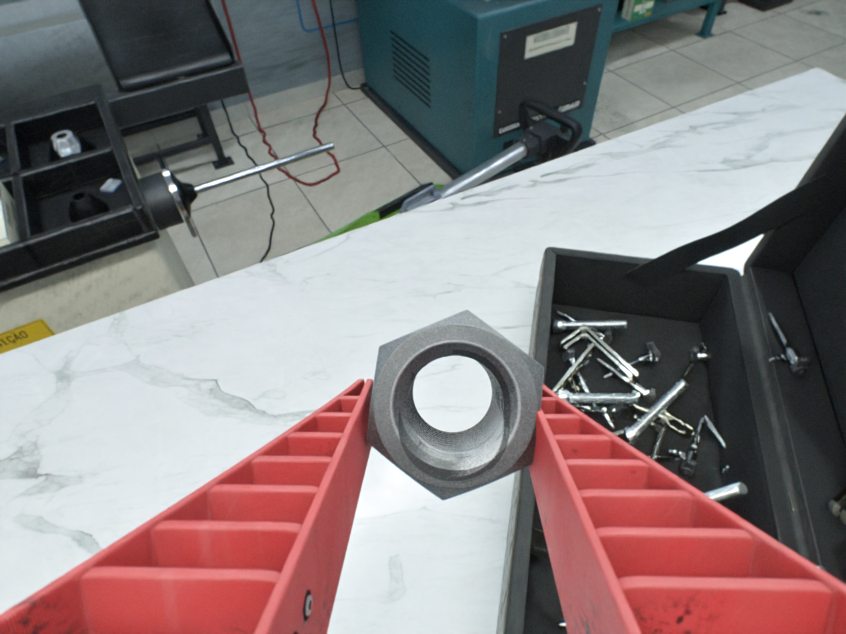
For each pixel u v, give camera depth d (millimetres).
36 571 358
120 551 82
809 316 373
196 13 1191
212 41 1189
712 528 86
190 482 395
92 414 434
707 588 73
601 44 1899
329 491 99
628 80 2590
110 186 764
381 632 329
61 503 387
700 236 548
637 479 107
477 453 133
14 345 735
